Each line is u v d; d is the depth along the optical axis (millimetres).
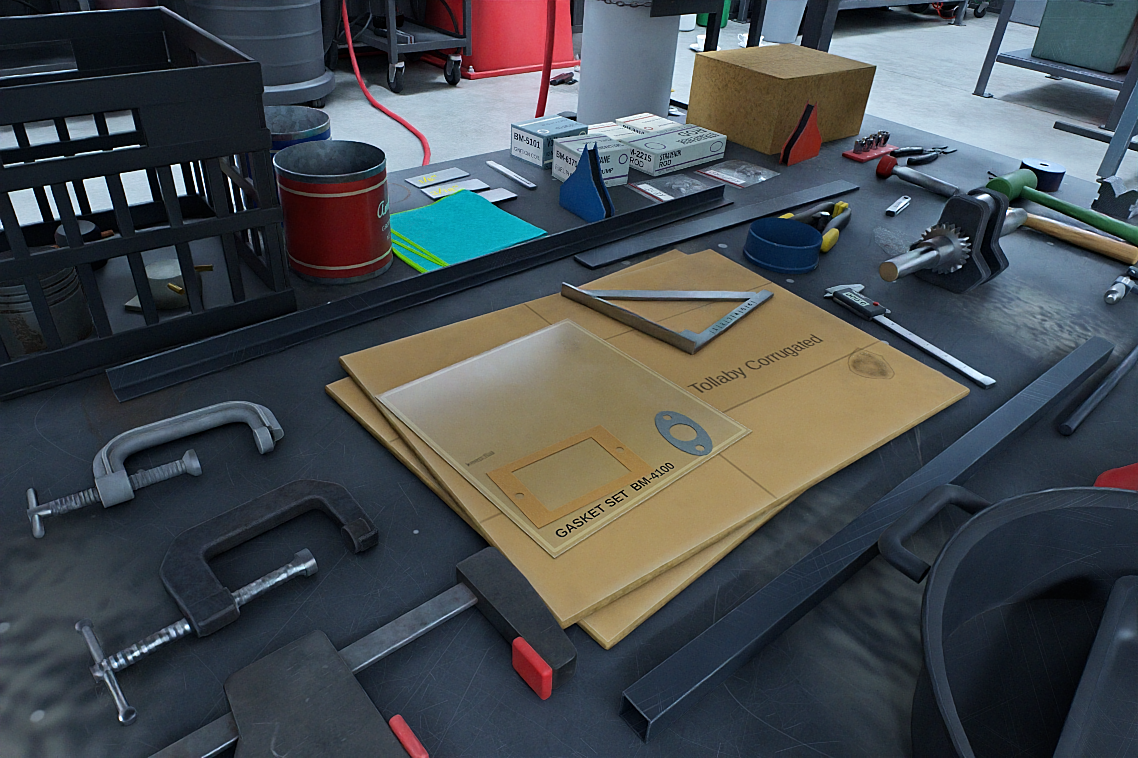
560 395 714
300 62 2316
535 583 530
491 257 941
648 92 1790
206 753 416
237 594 505
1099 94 3544
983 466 691
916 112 2968
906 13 5376
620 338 809
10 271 635
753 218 1140
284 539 569
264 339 783
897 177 1365
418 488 624
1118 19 2912
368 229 882
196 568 518
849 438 689
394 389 706
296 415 693
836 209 1160
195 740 422
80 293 749
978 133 2775
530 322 825
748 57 1477
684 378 754
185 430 647
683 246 1053
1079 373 792
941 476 639
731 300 893
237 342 764
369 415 687
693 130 1384
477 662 493
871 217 1192
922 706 440
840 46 4061
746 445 672
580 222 1100
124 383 705
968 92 3346
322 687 445
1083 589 557
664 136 1341
